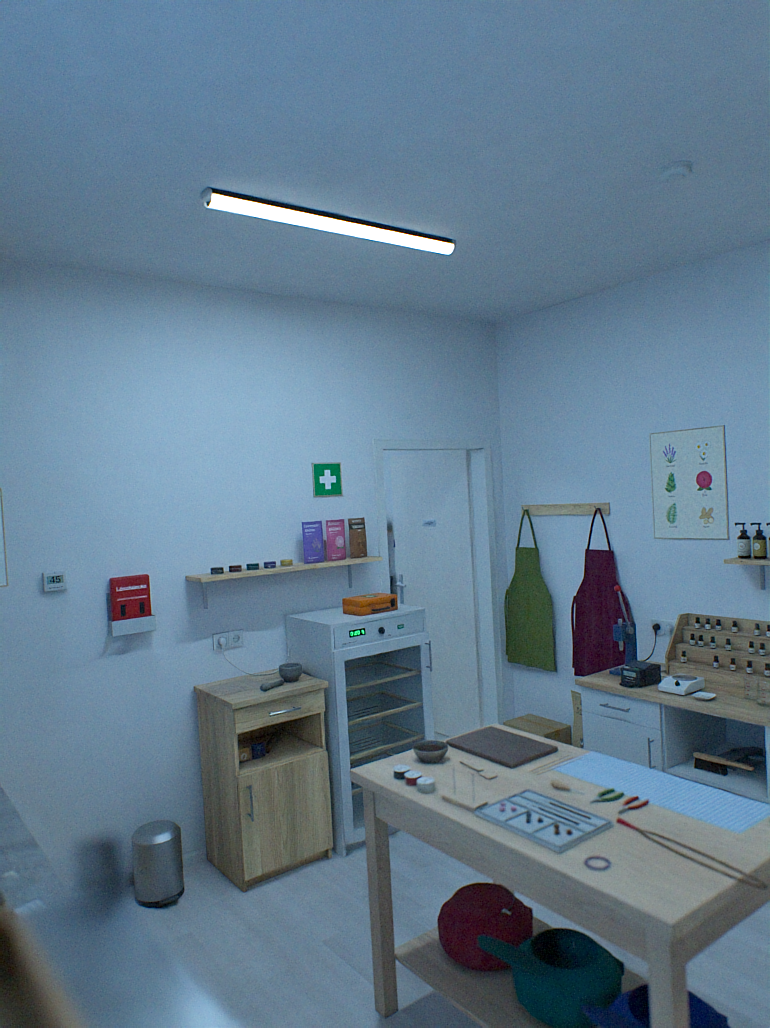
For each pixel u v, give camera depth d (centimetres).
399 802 236.9
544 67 201.0
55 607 338.7
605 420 441.3
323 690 369.6
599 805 219.6
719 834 197.8
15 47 179.8
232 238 318.0
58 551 339.8
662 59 200.2
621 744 374.4
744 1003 254.6
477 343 498.8
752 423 371.1
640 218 321.0
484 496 501.4
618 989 222.8
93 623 348.6
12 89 197.5
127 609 352.6
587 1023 216.4
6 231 296.2
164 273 360.7
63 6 166.2
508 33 185.0
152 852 335.3
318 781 367.2
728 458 382.1
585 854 191.1
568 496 466.9
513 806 216.7
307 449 419.0
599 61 199.5
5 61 185.1
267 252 338.4
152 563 365.6
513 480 503.8
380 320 450.7
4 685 325.8
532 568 489.0
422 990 270.3
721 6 179.0
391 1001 258.2
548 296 445.0
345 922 316.2
